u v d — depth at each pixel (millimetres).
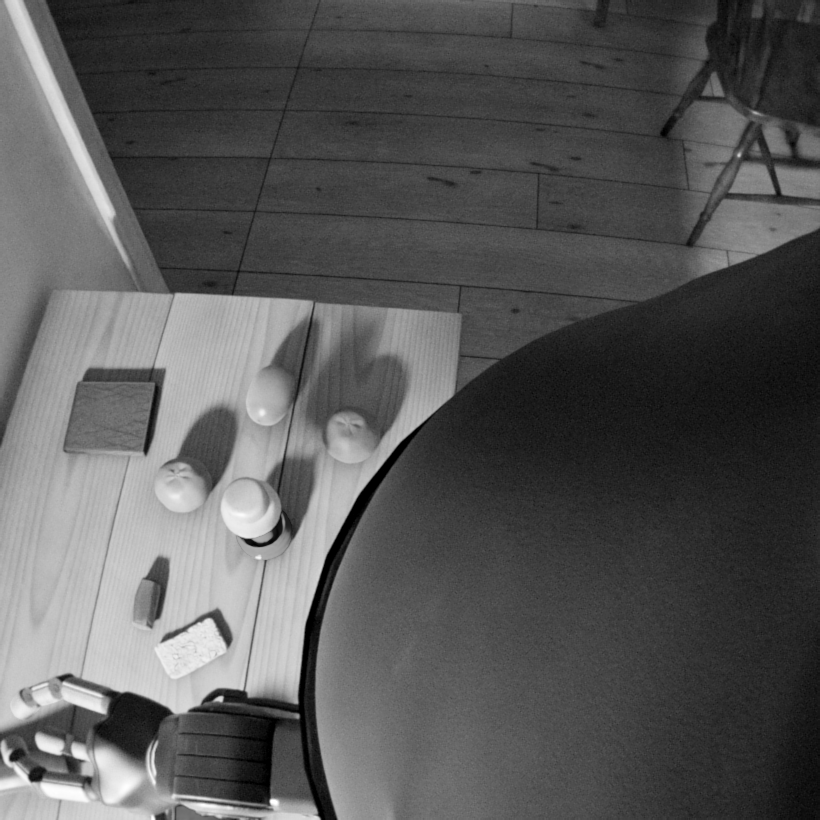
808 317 83
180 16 2566
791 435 73
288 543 926
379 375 1028
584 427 97
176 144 2281
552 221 2099
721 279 117
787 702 58
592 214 2106
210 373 1039
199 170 2229
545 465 97
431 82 2347
